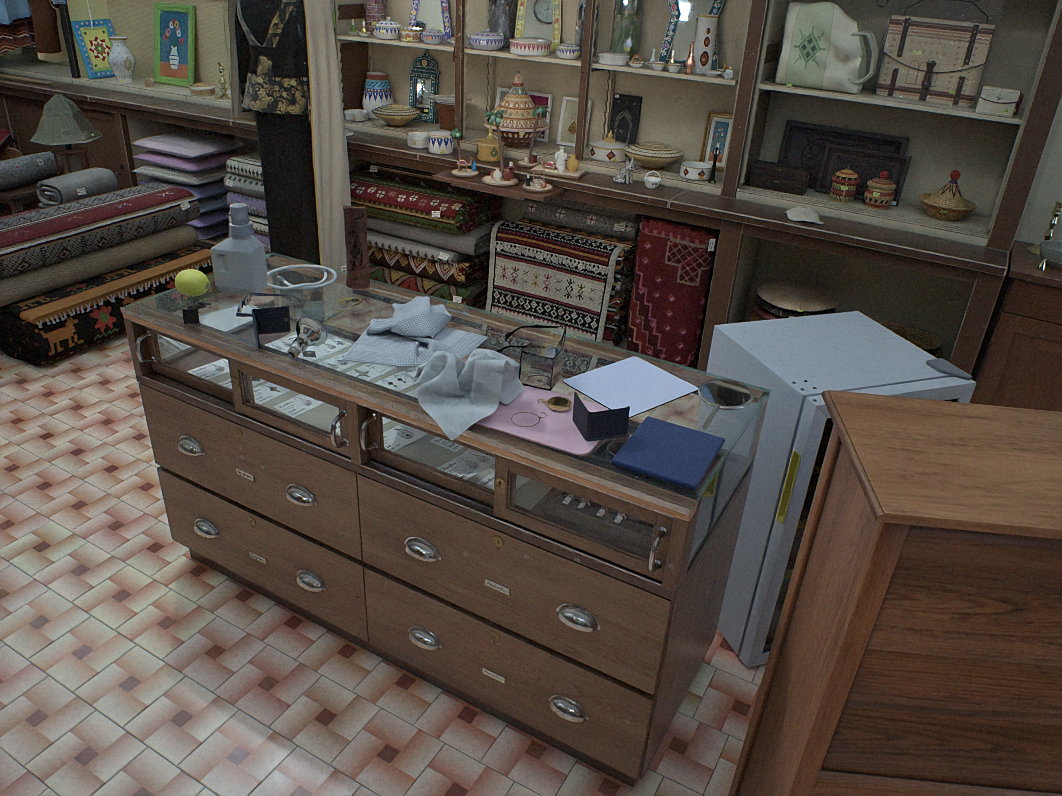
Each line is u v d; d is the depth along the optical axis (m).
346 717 2.017
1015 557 1.007
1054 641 1.070
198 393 2.088
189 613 2.299
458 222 3.860
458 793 1.849
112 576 2.413
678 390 1.800
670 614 1.570
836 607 1.165
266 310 1.935
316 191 3.700
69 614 2.266
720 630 2.319
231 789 1.823
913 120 3.170
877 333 2.166
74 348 3.597
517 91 3.724
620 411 1.582
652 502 1.454
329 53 3.540
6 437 3.041
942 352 3.481
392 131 4.087
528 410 1.690
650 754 1.829
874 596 1.058
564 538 1.616
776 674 1.452
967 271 2.852
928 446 1.098
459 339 1.982
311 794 1.825
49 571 2.415
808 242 3.097
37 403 3.273
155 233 4.043
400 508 1.823
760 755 1.502
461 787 1.863
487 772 1.901
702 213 3.228
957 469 1.050
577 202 3.708
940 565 1.025
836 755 1.223
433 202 3.888
